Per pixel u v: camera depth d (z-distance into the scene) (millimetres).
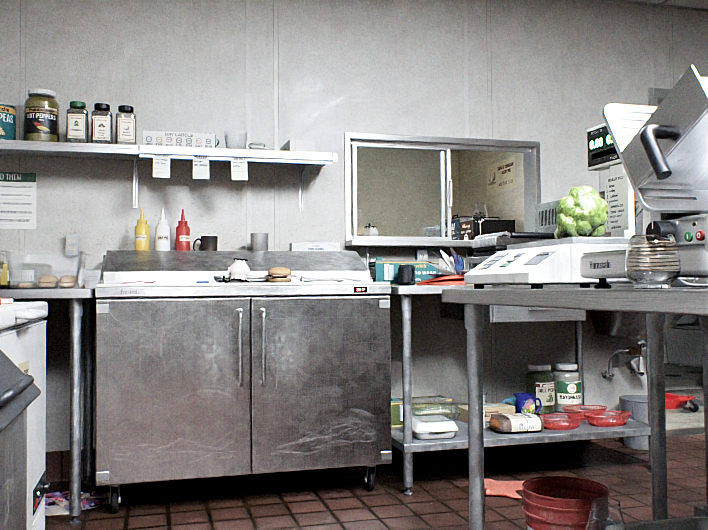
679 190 1412
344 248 3864
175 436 2917
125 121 3380
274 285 3034
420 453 3925
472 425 1949
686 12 4490
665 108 1301
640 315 3948
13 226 3437
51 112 3301
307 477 3472
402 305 3188
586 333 4231
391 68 3968
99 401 2846
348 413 3108
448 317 3721
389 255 3929
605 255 1497
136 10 3622
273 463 3017
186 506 3028
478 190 9114
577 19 4285
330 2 3889
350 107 3899
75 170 3521
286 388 3042
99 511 2972
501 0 4158
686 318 8186
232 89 3735
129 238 3577
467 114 4075
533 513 1767
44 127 3278
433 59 4035
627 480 3370
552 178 4206
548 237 3414
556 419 3429
